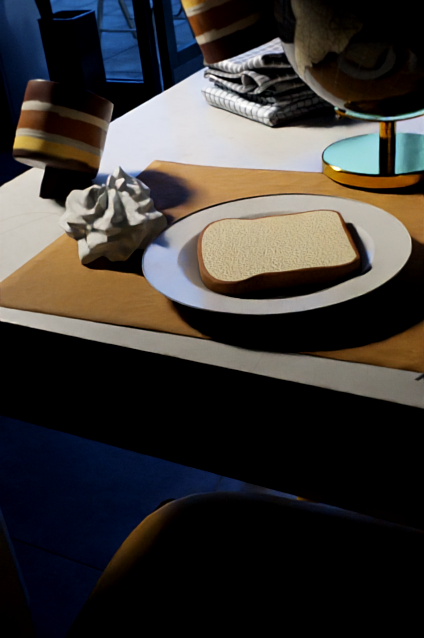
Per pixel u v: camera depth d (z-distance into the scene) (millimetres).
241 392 519
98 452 1631
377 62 635
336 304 527
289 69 904
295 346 524
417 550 759
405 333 525
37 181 841
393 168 725
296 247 597
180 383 542
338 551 769
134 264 652
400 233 608
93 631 717
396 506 515
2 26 3247
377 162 742
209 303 550
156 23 3321
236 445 556
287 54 700
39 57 3468
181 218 672
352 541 778
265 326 549
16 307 611
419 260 607
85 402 609
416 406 462
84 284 632
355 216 646
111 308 593
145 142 912
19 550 1425
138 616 729
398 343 516
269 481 559
